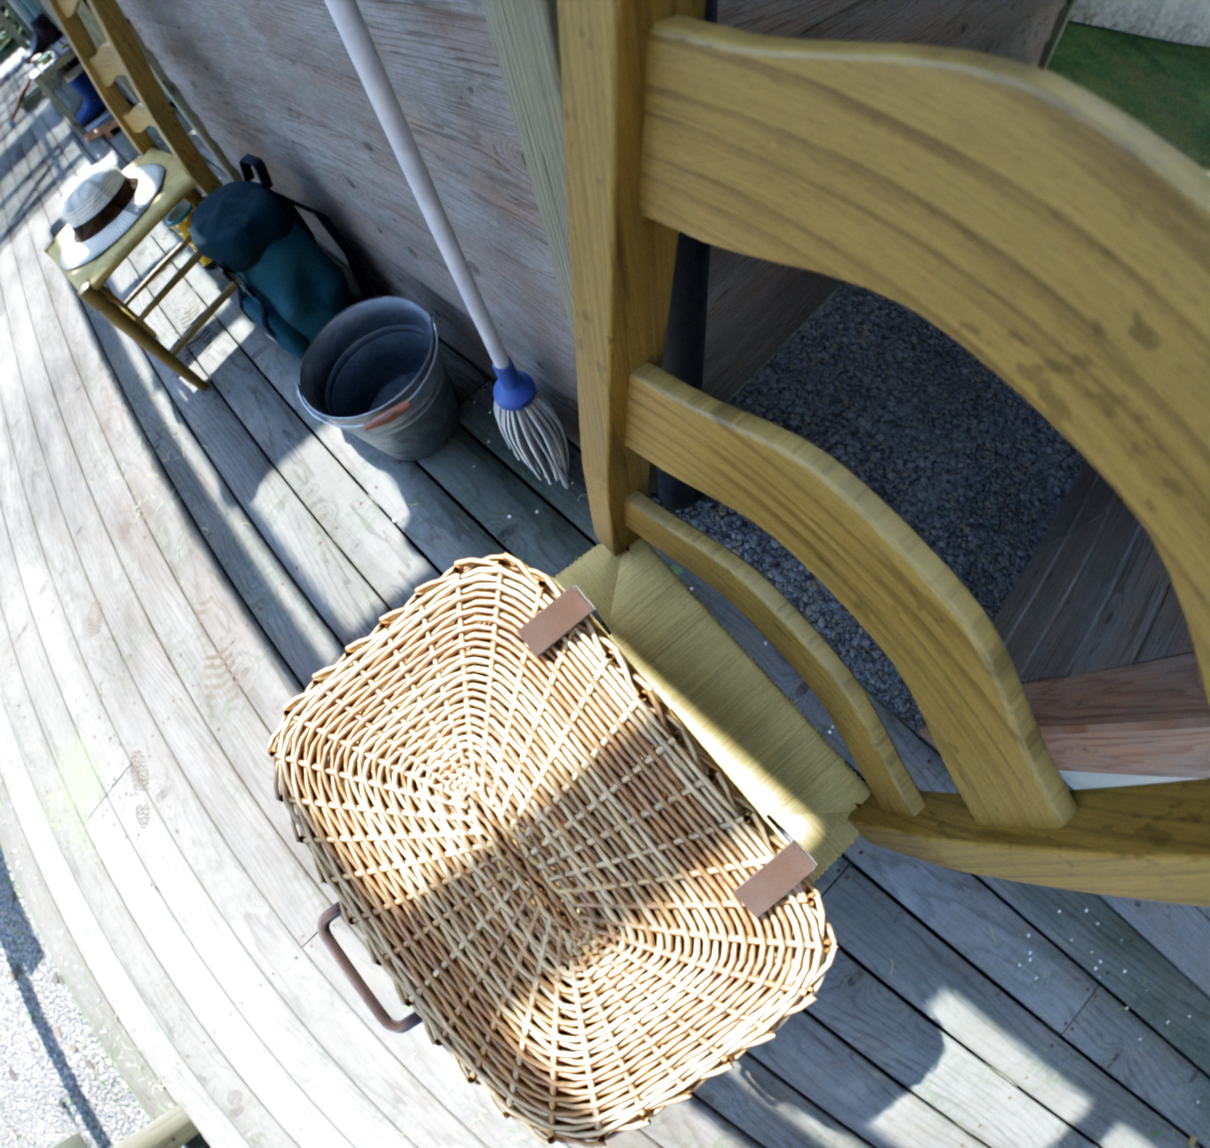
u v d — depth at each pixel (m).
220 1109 0.801
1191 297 0.102
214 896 0.960
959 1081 0.709
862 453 1.107
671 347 0.560
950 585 0.261
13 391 1.571
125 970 0.917
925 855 0.375
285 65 0.653
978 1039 0.731
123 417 1.406
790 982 0.306
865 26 0.564
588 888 0.338
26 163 2.400
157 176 1.043
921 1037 0.751
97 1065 0.832
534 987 0.320
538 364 0.944
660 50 0.169
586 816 0.353
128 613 1.193
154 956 0.923
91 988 0.899
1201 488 0.123
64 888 0.985
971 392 1.122
